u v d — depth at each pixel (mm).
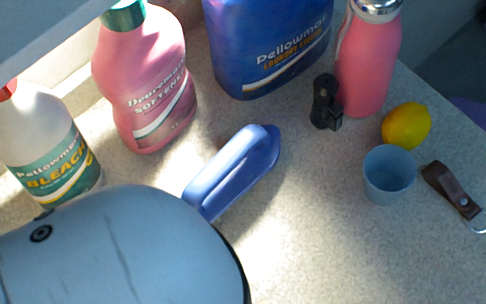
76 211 235
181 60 780
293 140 880
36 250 225
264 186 856
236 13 734
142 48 710
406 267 806
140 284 218
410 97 897
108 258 219
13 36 417
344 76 811
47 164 736
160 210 235
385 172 856
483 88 1918
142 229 226
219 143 884
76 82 861
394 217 832
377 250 816
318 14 823
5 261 225
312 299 796
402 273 803
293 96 906
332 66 922
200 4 929
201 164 873
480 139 868
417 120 825
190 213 249
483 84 1923
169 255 224
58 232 228
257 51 804
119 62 709
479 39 1984
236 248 825
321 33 868
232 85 872
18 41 415
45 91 710
